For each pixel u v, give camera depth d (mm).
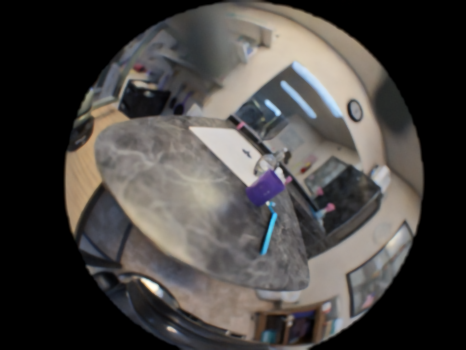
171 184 121
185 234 97
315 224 713
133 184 79
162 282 415
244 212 195
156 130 149
